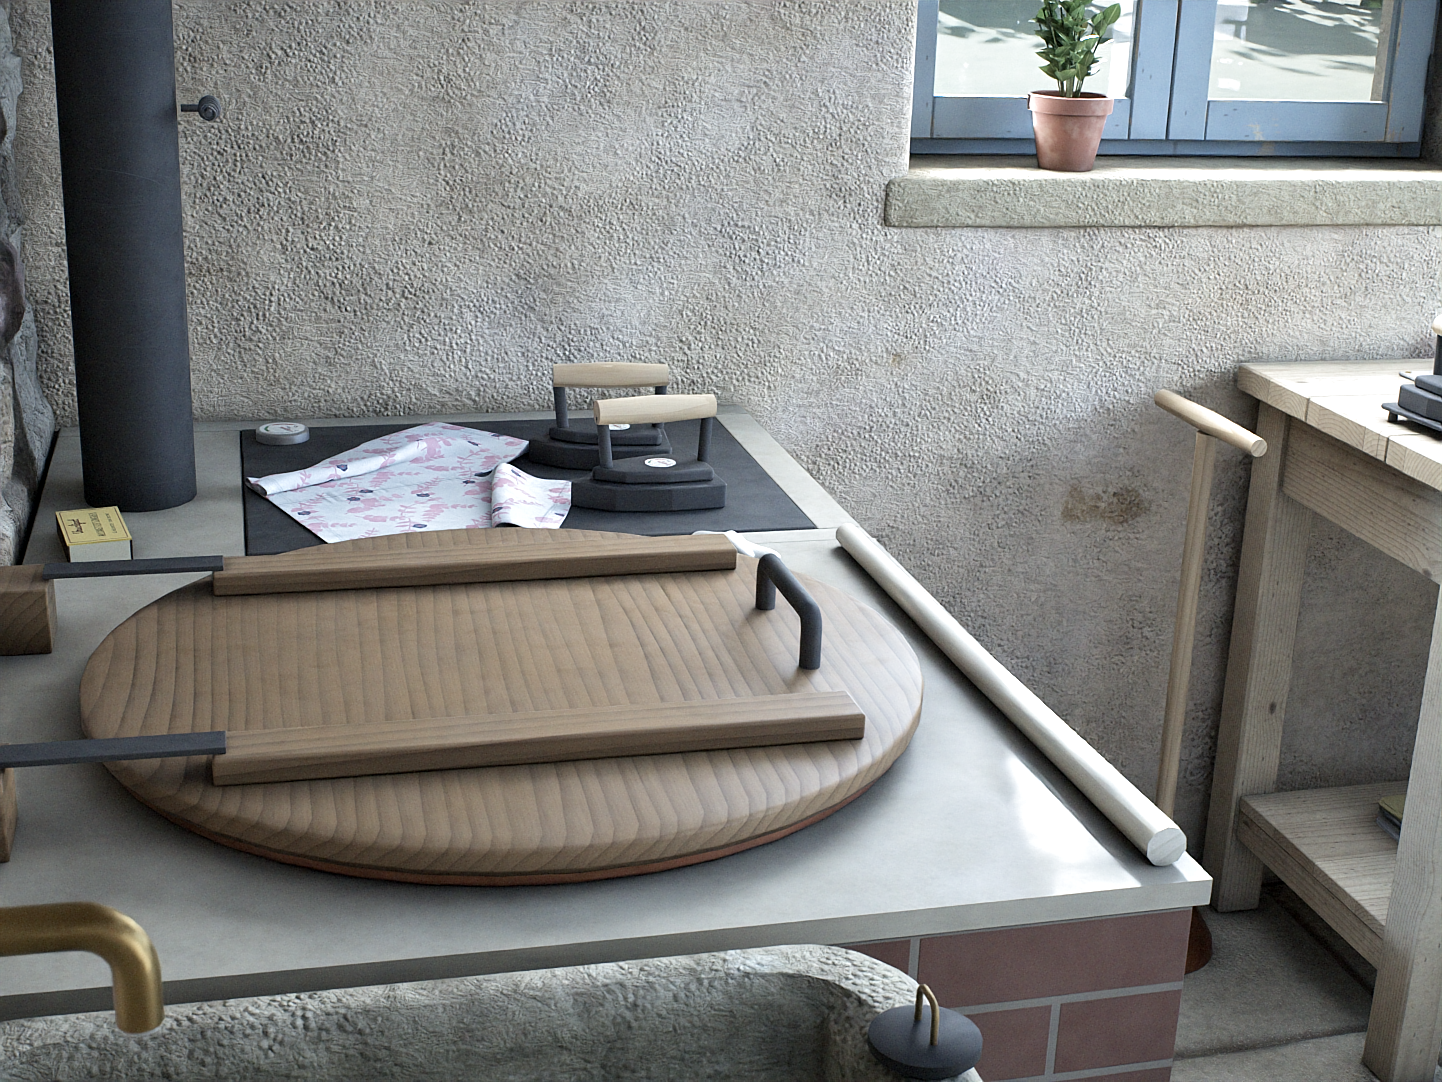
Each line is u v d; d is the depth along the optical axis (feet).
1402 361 9.132
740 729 4.716
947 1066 3.529
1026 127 9.014
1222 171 8.900
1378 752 9.989
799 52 8.085
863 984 3.852
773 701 4.845
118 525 6.373
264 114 7.633
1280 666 9.233
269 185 7.747
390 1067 3.670
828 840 4.580
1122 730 9.570
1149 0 8.961
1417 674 9.913
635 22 7.892
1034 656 9.319
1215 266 8.872
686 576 5.913
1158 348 8.921
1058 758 4.929
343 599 5.627
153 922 4.111
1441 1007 8.111
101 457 6.710
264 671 5.096
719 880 4.377
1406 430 7.908
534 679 5.107
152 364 6.625
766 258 8.329
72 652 5.525
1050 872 4.461
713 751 4.715
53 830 4.491
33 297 7.642
